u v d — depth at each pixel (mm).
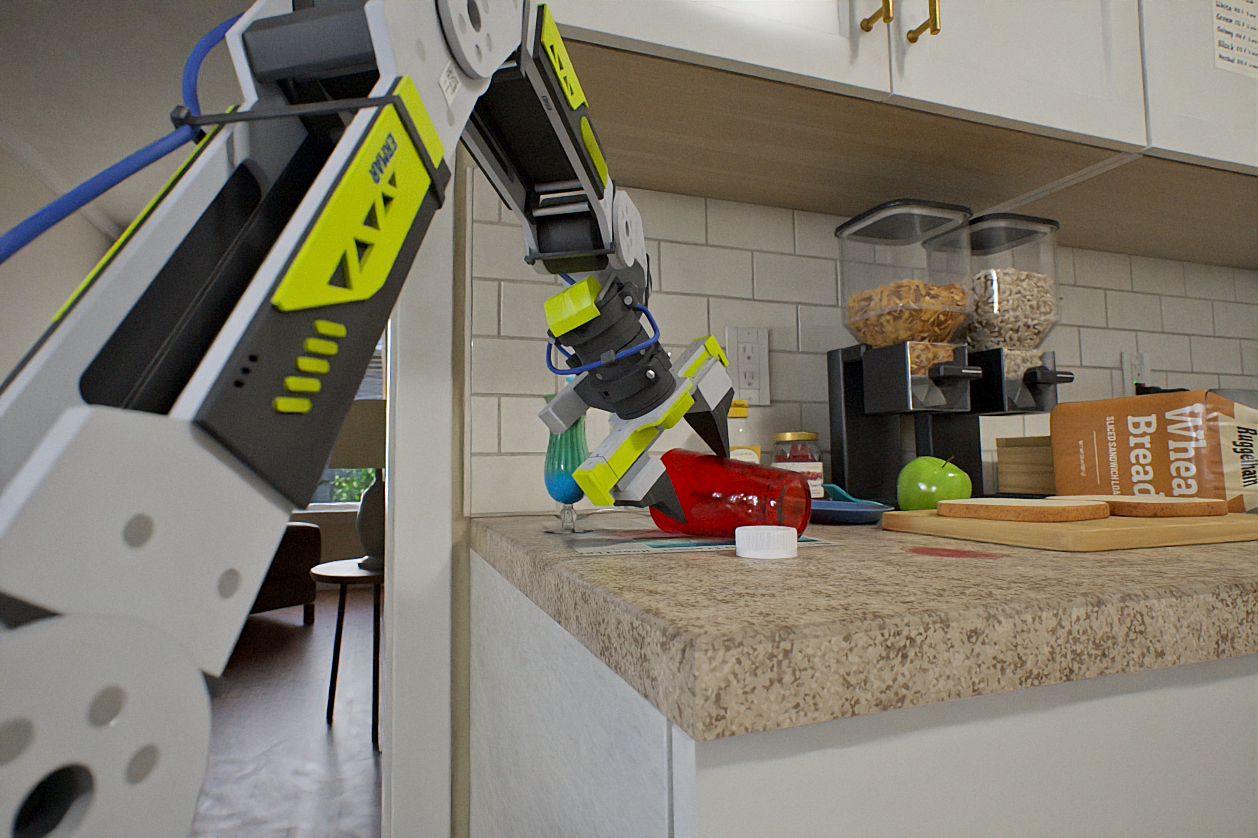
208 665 137
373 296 191
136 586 122
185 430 133
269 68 222
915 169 909
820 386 1040
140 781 117
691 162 882
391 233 198
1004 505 548
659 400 536
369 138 190
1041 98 797
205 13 2498
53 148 3541
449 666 820
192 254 205
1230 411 656
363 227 184
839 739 284
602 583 378
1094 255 1270
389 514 826
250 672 3228
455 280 876
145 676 118
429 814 798
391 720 808
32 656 101
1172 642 343
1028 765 317
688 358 588
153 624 120
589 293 493
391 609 818
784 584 367
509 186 437
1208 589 356
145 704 118
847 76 703
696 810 261
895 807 291
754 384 994
